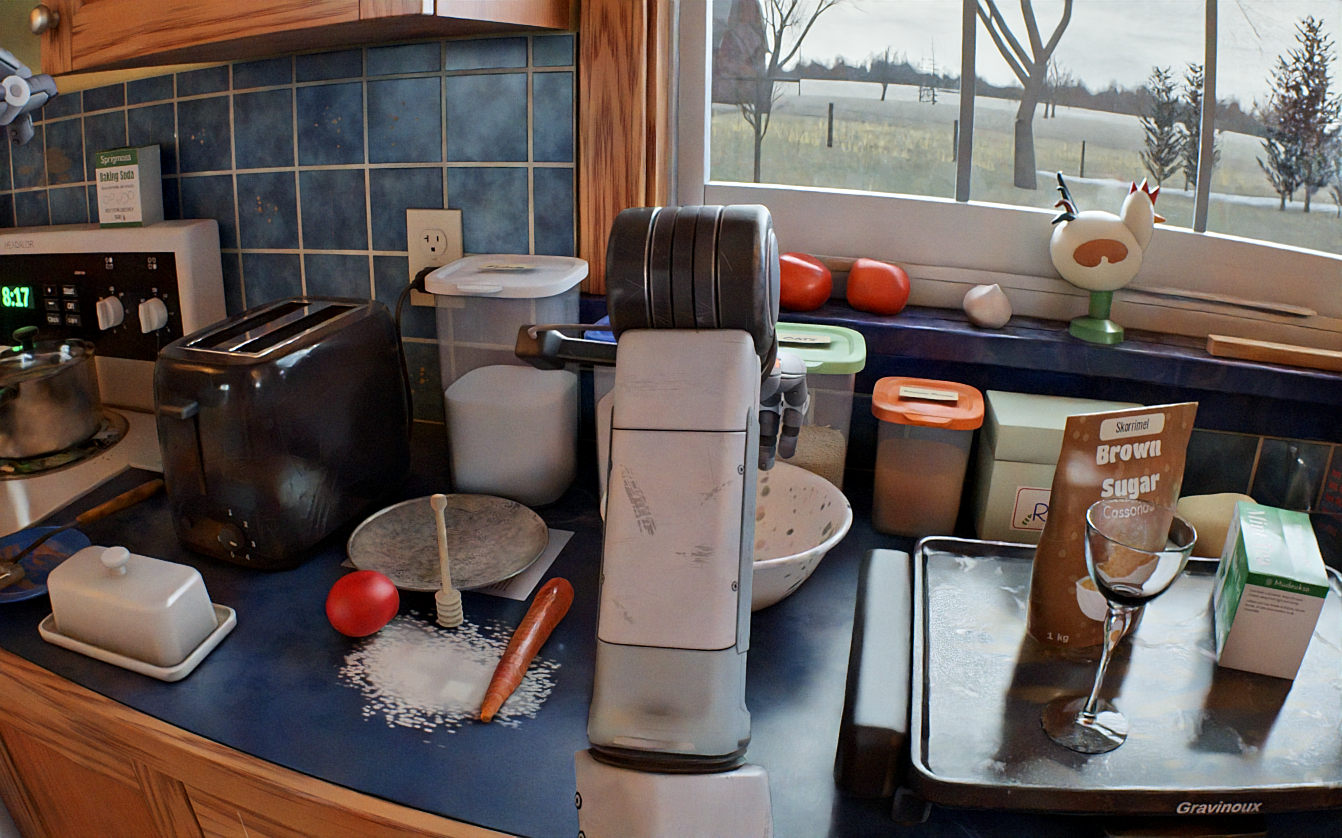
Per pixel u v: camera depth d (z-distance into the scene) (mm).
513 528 837
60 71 731
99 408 1041
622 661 372
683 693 364
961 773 455
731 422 385
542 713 606
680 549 378
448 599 692
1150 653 545
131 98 1077
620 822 346
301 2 648
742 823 353
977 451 950
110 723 558
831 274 987
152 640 606
